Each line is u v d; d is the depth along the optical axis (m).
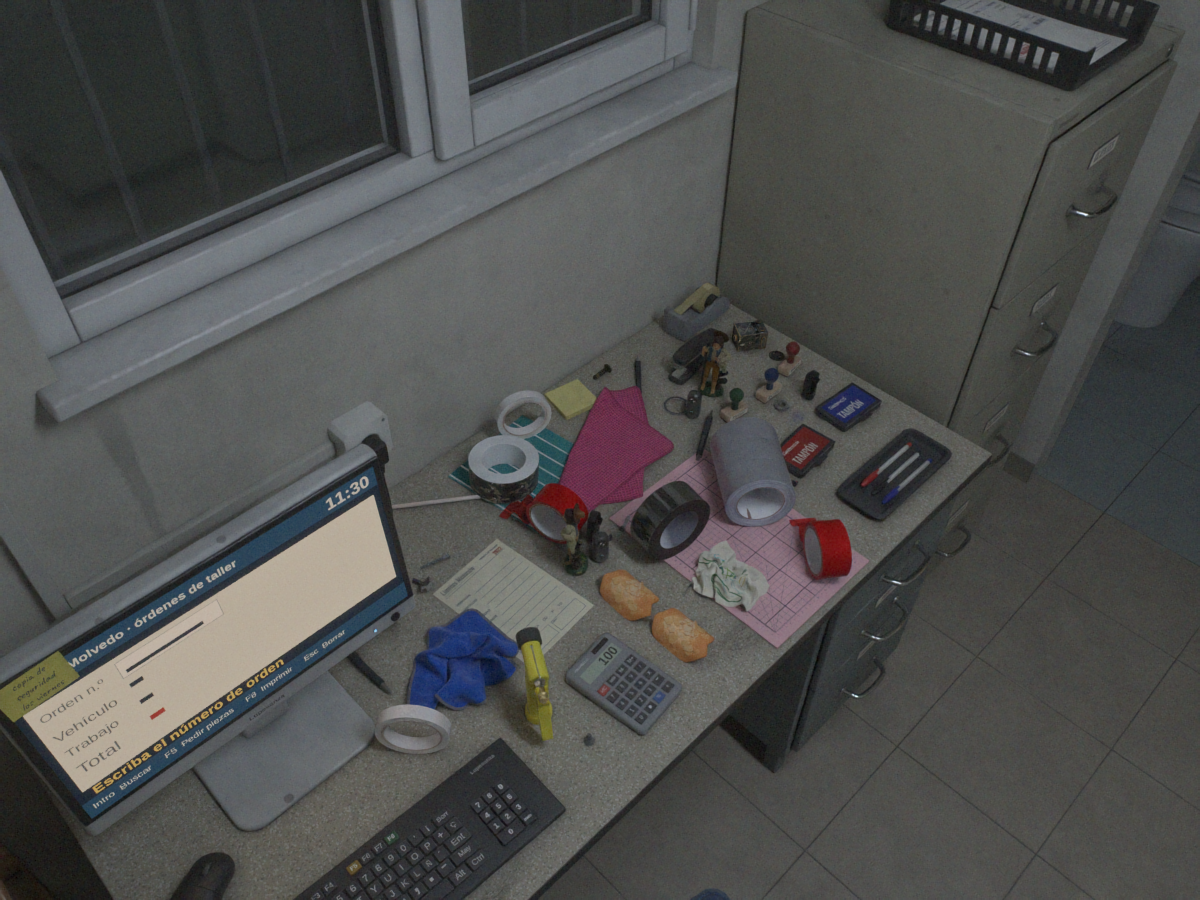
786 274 2.008
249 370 1.404
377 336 1.547
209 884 1.233
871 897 1.980
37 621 1.371
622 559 1.635
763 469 1.611
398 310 1.550
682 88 1.739
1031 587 2.509
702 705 1.448
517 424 1.852
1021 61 1.599
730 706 1.450
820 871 2.015
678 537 1.629
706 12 1.733
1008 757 2.188
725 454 1.666
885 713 2.263
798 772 2.164
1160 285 3.095
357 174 1.442
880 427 1.851
